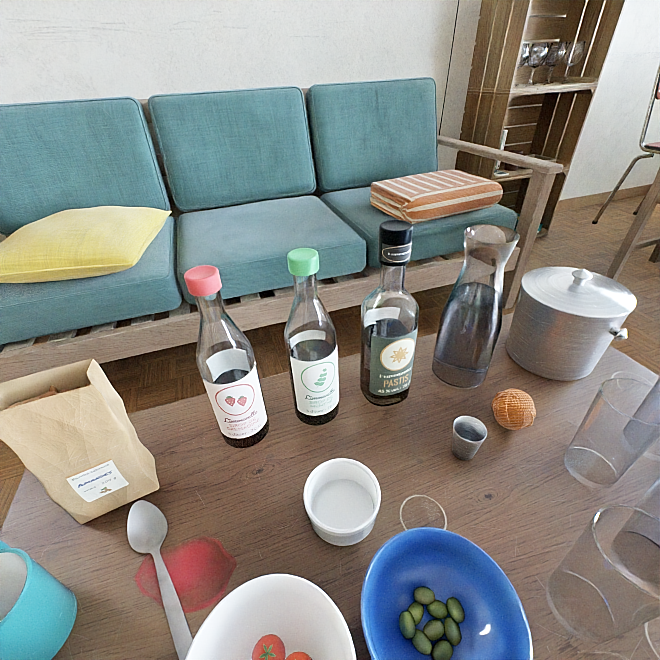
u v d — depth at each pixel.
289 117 1.388
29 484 0.488
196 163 1.338
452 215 1.233
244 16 1.326
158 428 0.556
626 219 2.210
